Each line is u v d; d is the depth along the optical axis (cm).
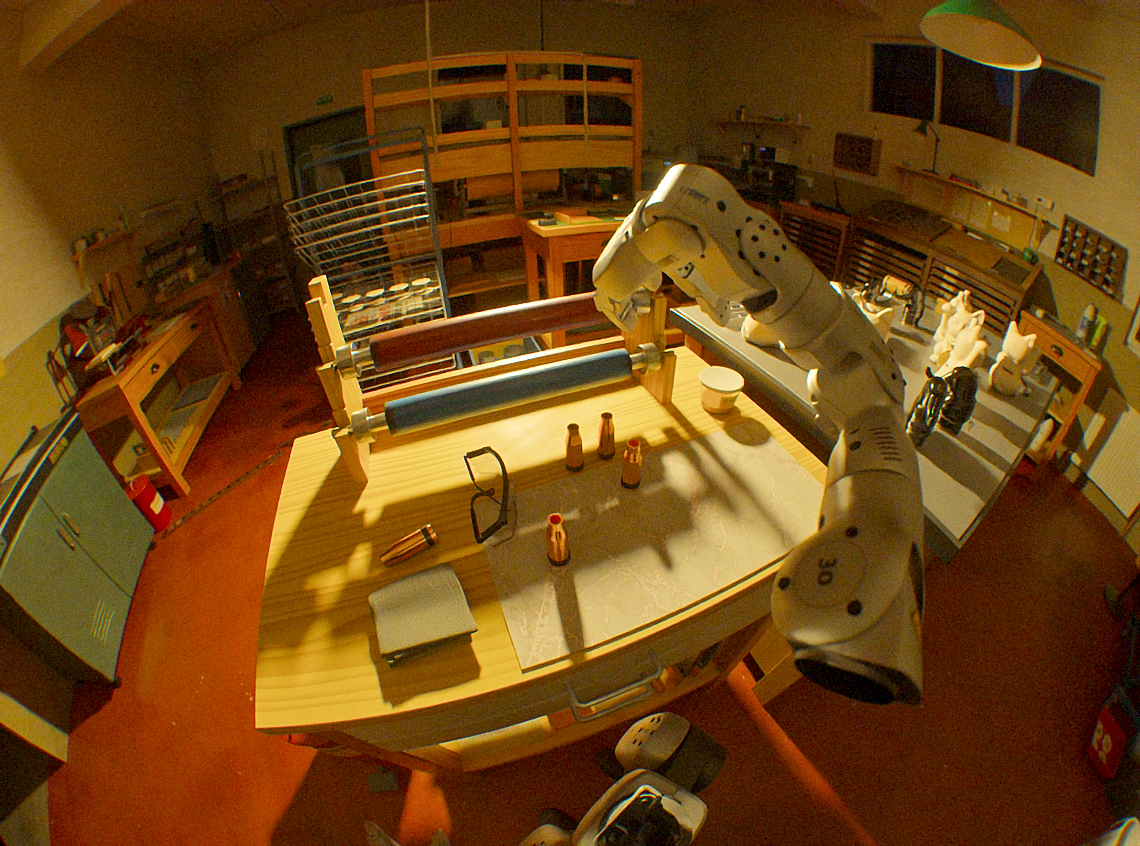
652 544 47.0
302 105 279.6
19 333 55.4
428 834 64.6
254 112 256.2
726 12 296.9
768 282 22.9
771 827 63.1
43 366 76.4
